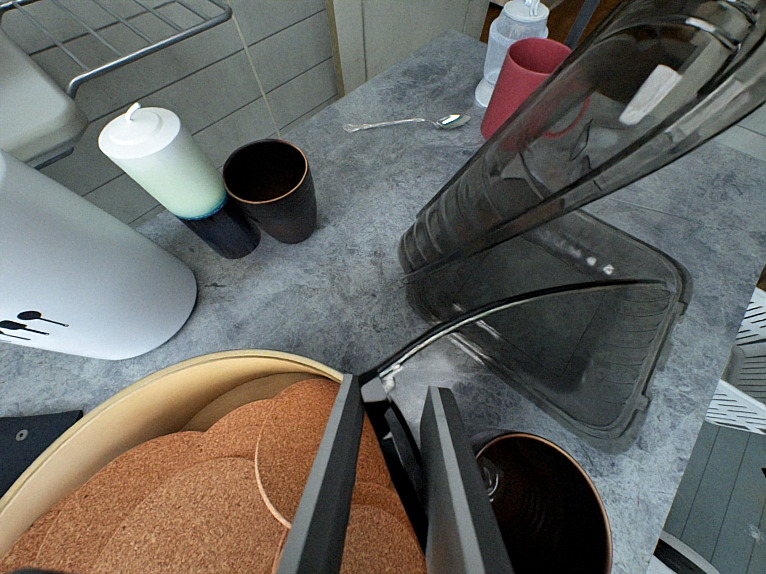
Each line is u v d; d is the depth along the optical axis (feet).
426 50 1.636
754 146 2.999
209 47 2.105
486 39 6.555
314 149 1.285
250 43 2.286
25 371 0.866
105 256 0.638
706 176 1.204
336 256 1.040
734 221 1.102
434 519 0.213
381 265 1.023
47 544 0.469
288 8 2.333
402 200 1.154
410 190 1.177
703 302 0.957
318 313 0.944
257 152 0.882
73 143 0.943
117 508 0.530
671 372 0.859
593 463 0.759
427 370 0.863
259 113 2.703
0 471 0.728
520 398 0.828
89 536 0.493
